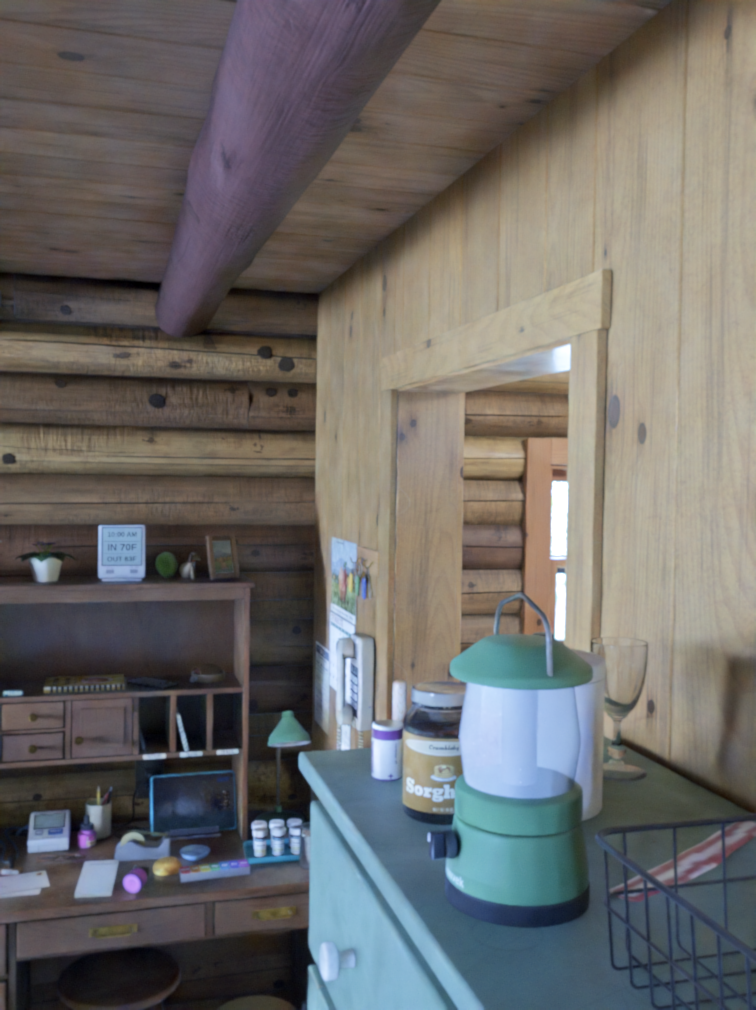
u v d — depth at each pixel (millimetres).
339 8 877
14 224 2276
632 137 1252
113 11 1216
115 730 2738
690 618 1121
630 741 1247
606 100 1318
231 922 2513
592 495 1315
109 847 2773
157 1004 2612
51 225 2280
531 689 712
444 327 1939
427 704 931
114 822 2995
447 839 747
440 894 775
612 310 1299
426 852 862
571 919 728
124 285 2944
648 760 1155
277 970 3130
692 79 1125
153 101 1510
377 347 2413
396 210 2112
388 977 820
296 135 1199
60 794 2926
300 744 2886
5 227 2308
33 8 1212
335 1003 1004
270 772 3107
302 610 3125
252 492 3059
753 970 657
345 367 2731
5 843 2791
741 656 1032
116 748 2743
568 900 727
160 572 2888
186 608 2997
